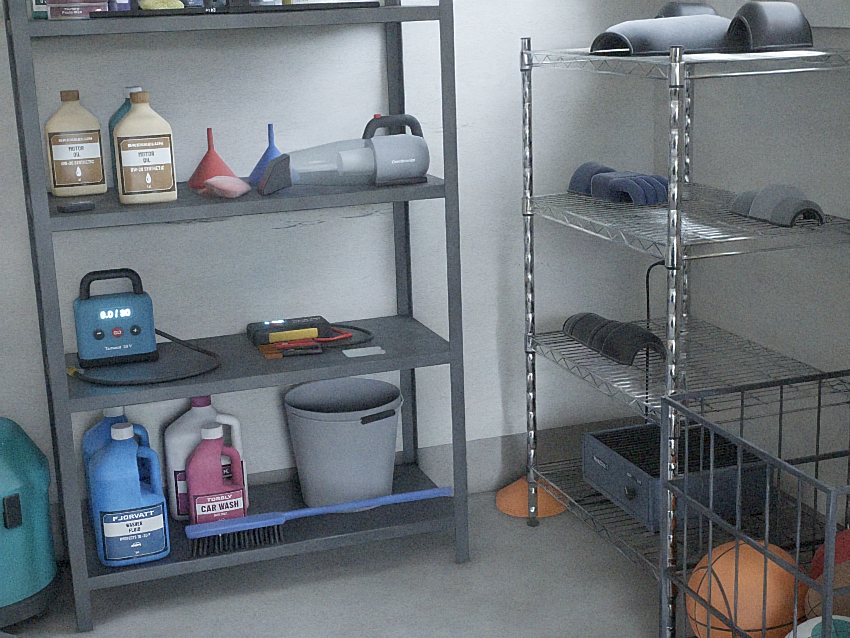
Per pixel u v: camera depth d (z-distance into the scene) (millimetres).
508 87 3280
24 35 2509
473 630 2755
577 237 3436
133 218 2656
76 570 2778
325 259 3224
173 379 2795
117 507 2805
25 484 2736
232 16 2632
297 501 3172
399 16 2743
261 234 3157
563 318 3476
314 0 2950
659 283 3503
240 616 2856
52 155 2843
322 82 3123
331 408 3264
